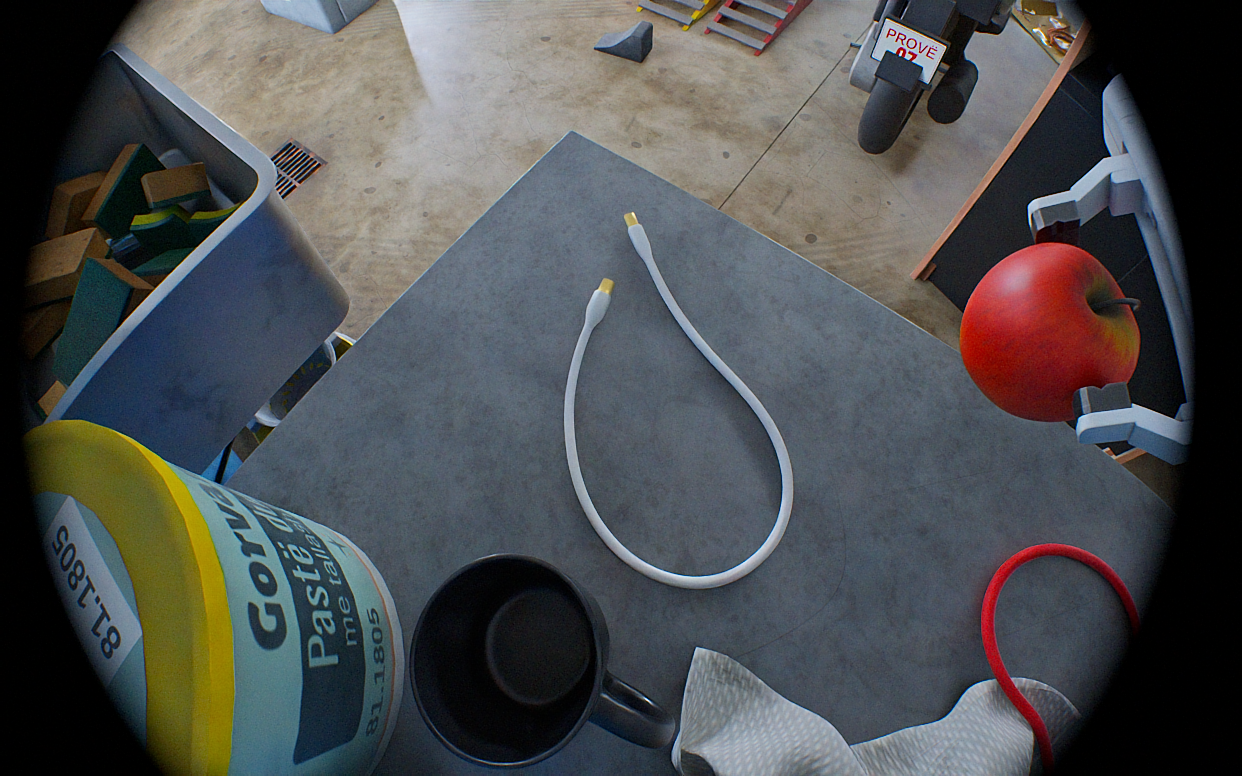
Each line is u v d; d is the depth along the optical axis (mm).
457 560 312
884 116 1295
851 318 367
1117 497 303
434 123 1731
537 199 424
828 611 291
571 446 331
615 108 1714
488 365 365
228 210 644
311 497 332
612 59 1823
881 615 288
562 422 345
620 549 305
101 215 652
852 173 1558
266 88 1894
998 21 1469
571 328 374
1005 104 1680
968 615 284
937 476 318
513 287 391
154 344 433
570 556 311
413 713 278
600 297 369
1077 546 293
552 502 324
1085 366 161
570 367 355
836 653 281
